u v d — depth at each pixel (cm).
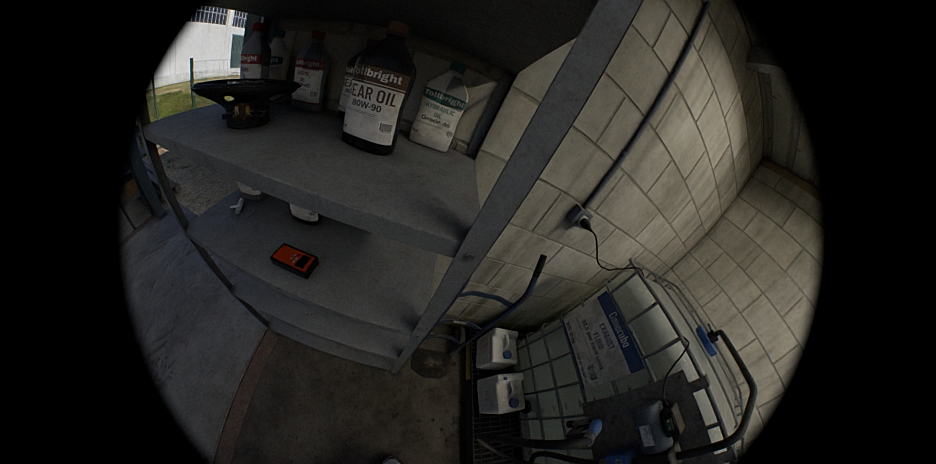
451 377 107.4
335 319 59.9
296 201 16.4
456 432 77.5
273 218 40.9
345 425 57.1
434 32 28.2
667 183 60.3
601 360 56.6
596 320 67.8
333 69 35.4
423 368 104.9
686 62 26.2
